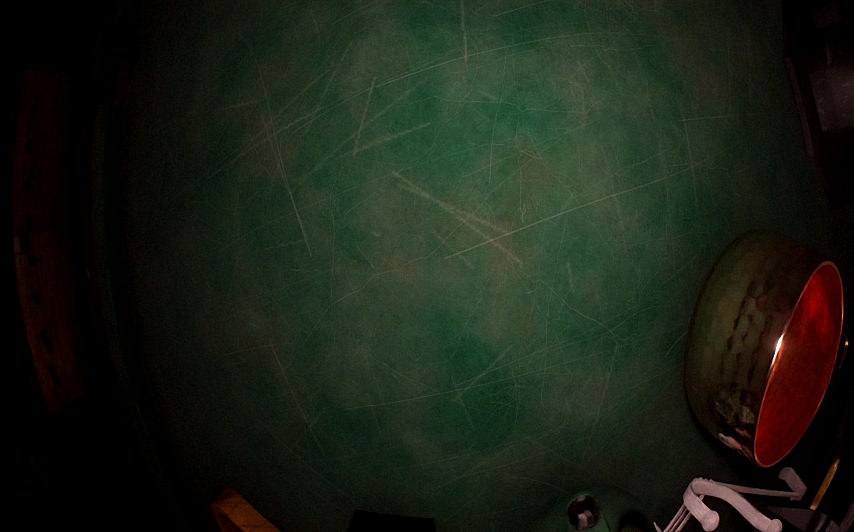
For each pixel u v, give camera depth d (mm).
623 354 165
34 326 420
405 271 180
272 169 184
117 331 215
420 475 205
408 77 160
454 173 166
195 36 177
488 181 164
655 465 173
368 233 180
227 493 254
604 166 150
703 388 123
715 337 116
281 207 187
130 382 227
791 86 94
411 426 198
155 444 252
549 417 181
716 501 167
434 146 165
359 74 164
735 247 119
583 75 143
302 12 161
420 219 173
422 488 207
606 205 154
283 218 188
